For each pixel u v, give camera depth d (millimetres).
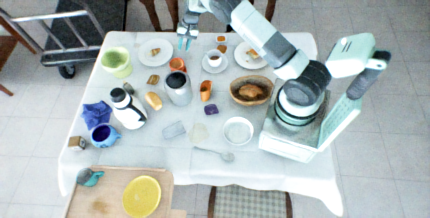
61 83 2354
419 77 2102
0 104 2287
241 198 1292
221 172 1097
